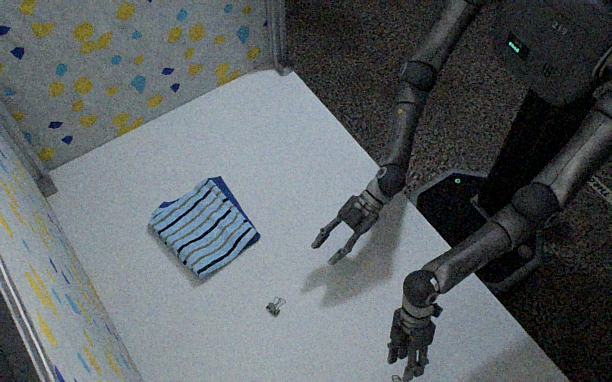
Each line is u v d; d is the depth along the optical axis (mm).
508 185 2009
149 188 1700
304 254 1590
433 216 2224
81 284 1309
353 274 1560
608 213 2518
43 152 1666
